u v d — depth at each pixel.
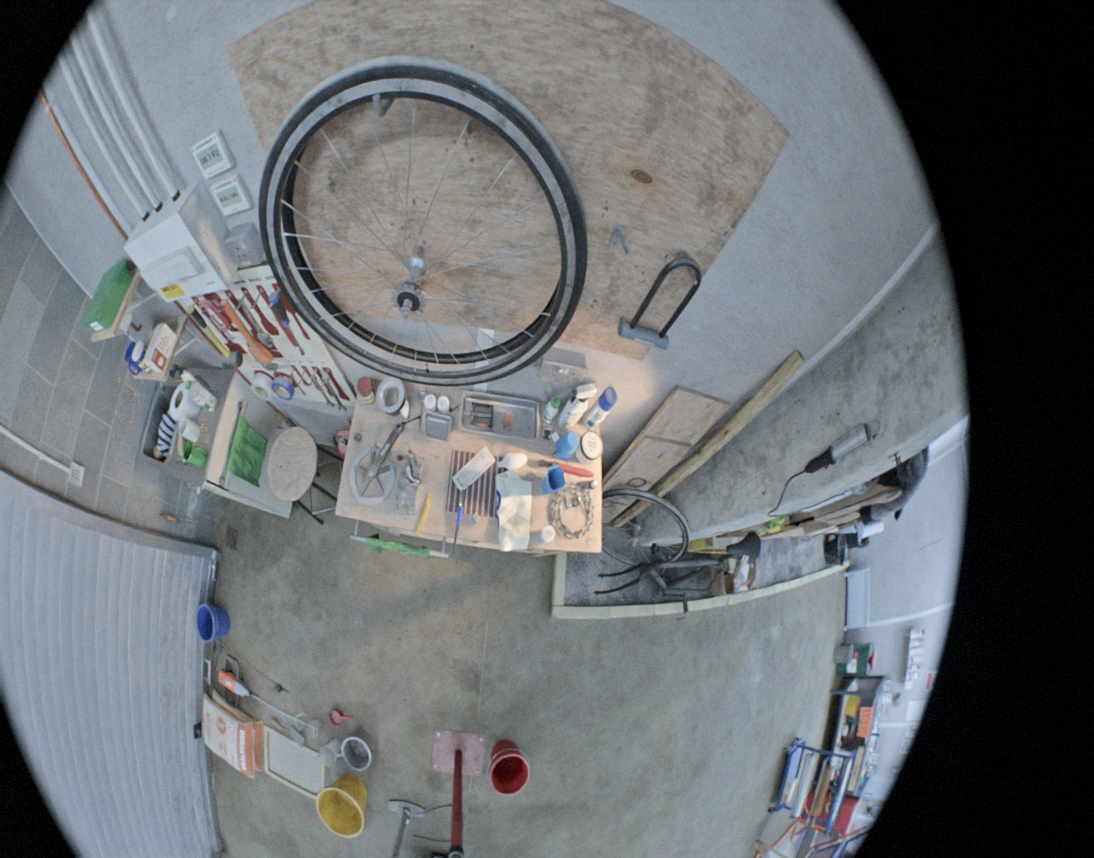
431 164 0.428
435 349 0.929
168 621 1.159
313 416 1.558
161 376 0.720
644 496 1.276
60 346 0.414
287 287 0.547
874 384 0.253
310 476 1.303
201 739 1.197
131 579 0.906
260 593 1.687
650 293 0.532
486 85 0.242
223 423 1.103
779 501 0.678
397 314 0.781
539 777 1.390
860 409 0.319
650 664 1.578
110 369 0.786
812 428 0.542
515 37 0.242
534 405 1.083
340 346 0.728
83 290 0.506
